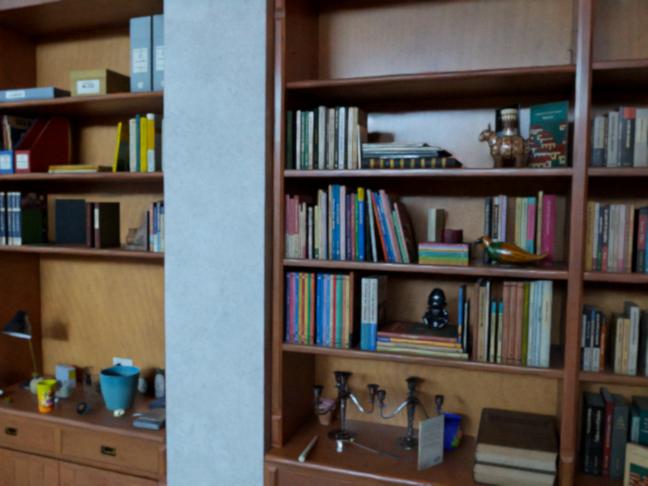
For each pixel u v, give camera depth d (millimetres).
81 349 2982
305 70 2313
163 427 2379
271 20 2092
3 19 2661
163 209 2345
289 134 2132
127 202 2827
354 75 2405
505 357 1926
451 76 1923
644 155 1753
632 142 1764
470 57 2245
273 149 2130
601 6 2080
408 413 2226
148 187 2781
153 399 2721
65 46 2897
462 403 2340
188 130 2179
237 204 2129
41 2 2437
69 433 2473
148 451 2338
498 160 1919
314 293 2146
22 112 2732
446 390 2358
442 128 2298
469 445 2239
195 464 2263
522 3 2169
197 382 2236
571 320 1818
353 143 2054
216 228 2165
